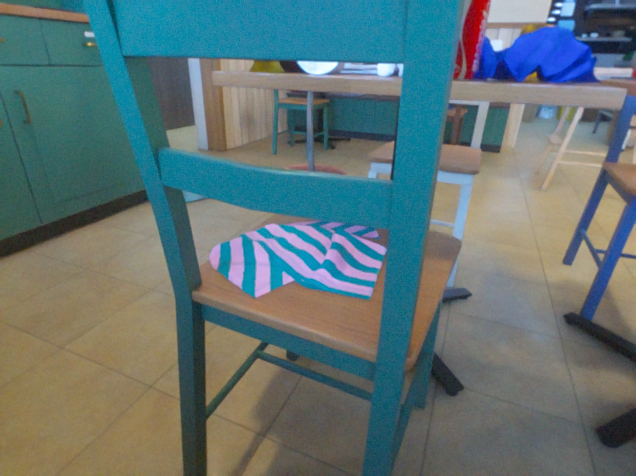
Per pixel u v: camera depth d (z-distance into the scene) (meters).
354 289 0.547
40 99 1.486
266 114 3.937
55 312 1.209
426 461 0.787
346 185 0.337
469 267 1.550
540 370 1.032
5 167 1.422
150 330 1.141
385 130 3.943
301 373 0.773
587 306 1.229
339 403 0.915
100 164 1.780
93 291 1.322
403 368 0.418
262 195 0.367
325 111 3.378
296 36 0.277
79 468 0.755
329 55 0.276
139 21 0.340
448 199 2.332
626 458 0.804
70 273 1.427
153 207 0.479
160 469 0.757
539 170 2.921
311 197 0.352
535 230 1.922
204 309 0.563
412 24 0.248
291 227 0.715
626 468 0.784
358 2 0.257
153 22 0.331
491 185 2.631
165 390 0.937
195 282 0.541
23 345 1.069
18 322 1.159
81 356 1.035
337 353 0.478
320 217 0.358
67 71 1.563
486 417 0.889
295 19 0.273
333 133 4.216
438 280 0.581
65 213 1.672
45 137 1.530
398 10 0.251
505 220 2.037
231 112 3.378
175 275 0.528
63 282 1.370
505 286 1.423
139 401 0.905
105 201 1.847
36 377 0.964
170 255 0.512
